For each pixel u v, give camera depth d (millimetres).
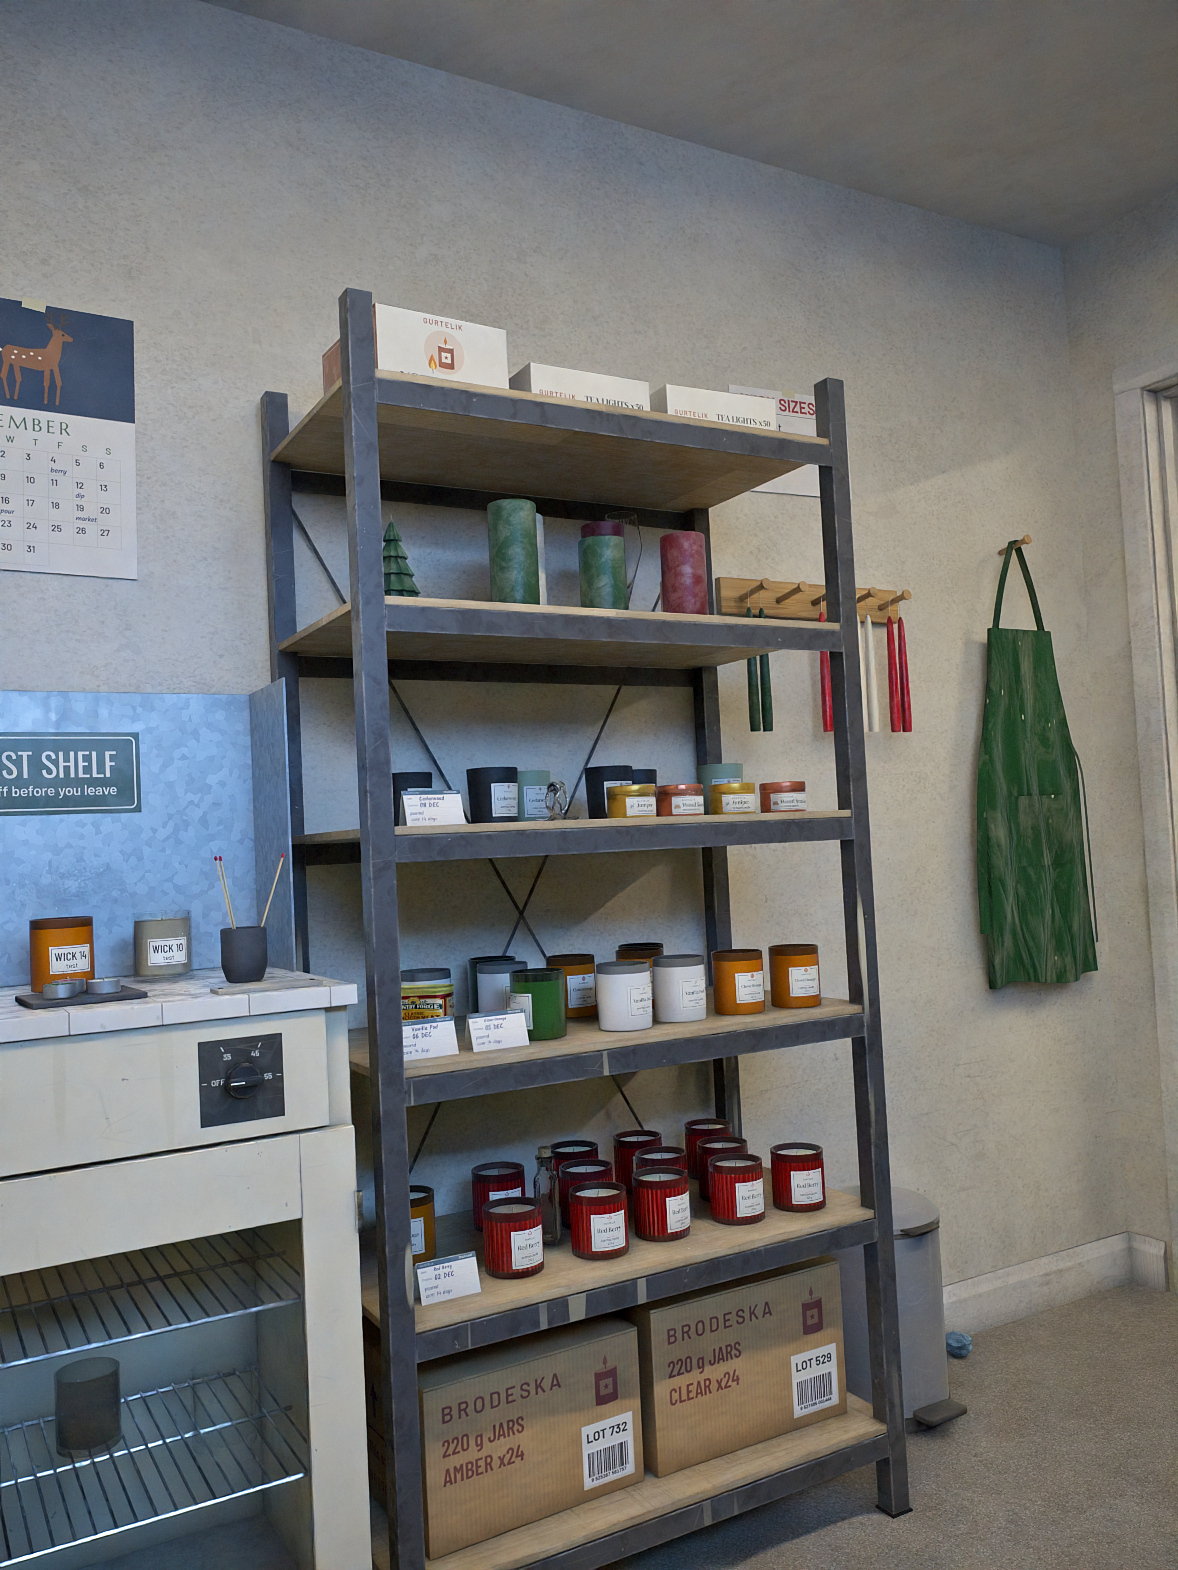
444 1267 1659
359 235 2088
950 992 2648
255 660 1957
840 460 2002
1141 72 2289
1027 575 2786
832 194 2623
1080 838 2811
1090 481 2922
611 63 2187
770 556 2480
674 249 2410
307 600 2004
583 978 1981
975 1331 2604
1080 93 2346
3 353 1799
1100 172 2635
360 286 2083
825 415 2004
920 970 2609
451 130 2186
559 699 2222
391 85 2135
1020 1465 2059
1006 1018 2726
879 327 2667
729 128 2405
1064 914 2753
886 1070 2546
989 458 2810
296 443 1862
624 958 2042
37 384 1819
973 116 2405
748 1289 1898
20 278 1821
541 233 2264
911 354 2709
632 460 2024
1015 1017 2740
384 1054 1563
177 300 1932
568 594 2245
